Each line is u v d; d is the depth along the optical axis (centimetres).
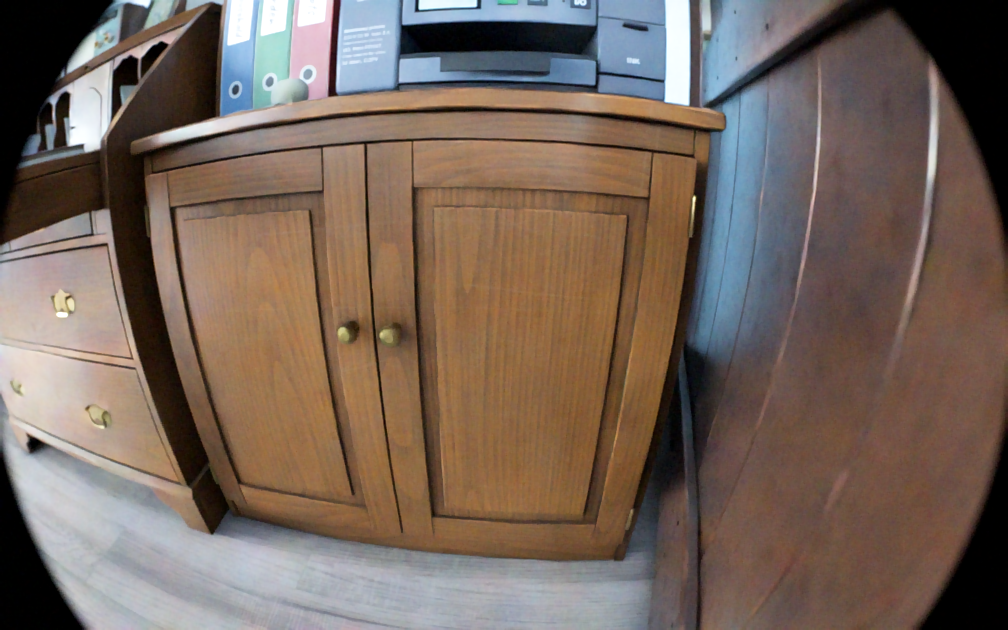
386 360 59.4
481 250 53.0
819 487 21.5
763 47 32.0
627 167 47.7
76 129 67.3
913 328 14.2
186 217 53.0
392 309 56.3
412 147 48.2
